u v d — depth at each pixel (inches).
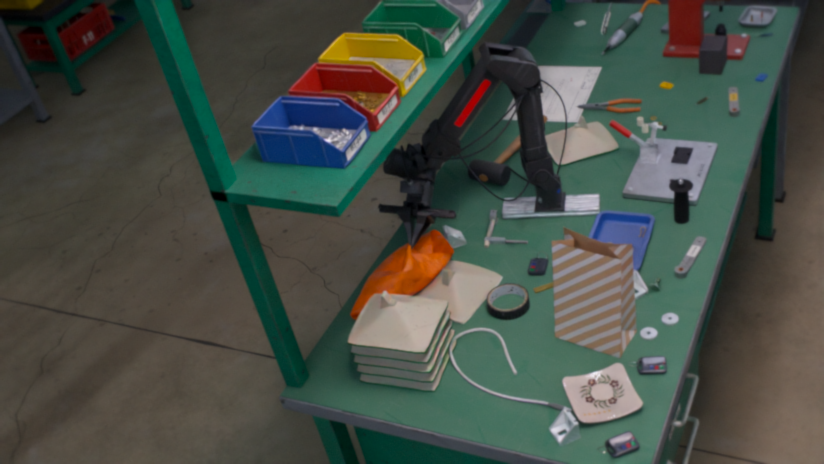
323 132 67.03
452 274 80.73
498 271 83.63
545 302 79.42
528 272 82.34
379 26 74.67
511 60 77.70
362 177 63.41
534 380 72.78
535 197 89.90
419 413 72.22
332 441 79.59
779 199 136.01
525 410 70.59
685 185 82.21
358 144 65.44
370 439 80.63
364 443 81.44
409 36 74.18
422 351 71.04
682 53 106.67
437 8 76.36
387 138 66.28
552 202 87.27
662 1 124.66
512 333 77.23
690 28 106.01
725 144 92.53
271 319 71.94
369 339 72.77
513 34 177.83
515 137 100.23
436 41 73.51
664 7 117.49
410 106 69.24
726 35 105.66
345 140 65.73
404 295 76.36
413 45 74.57
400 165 82.31
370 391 74.95
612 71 107.45
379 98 69.31
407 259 81.39
